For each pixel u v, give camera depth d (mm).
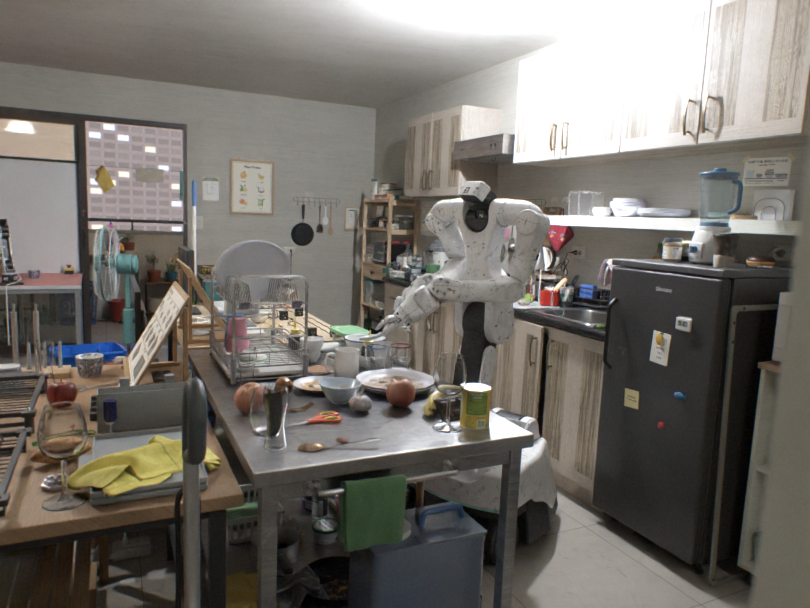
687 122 2628
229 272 2080
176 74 5228
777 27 2268
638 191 3292
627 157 3168
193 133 5735
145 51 4500
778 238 2609
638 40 2860
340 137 6345
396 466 1388
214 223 5928
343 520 1337
